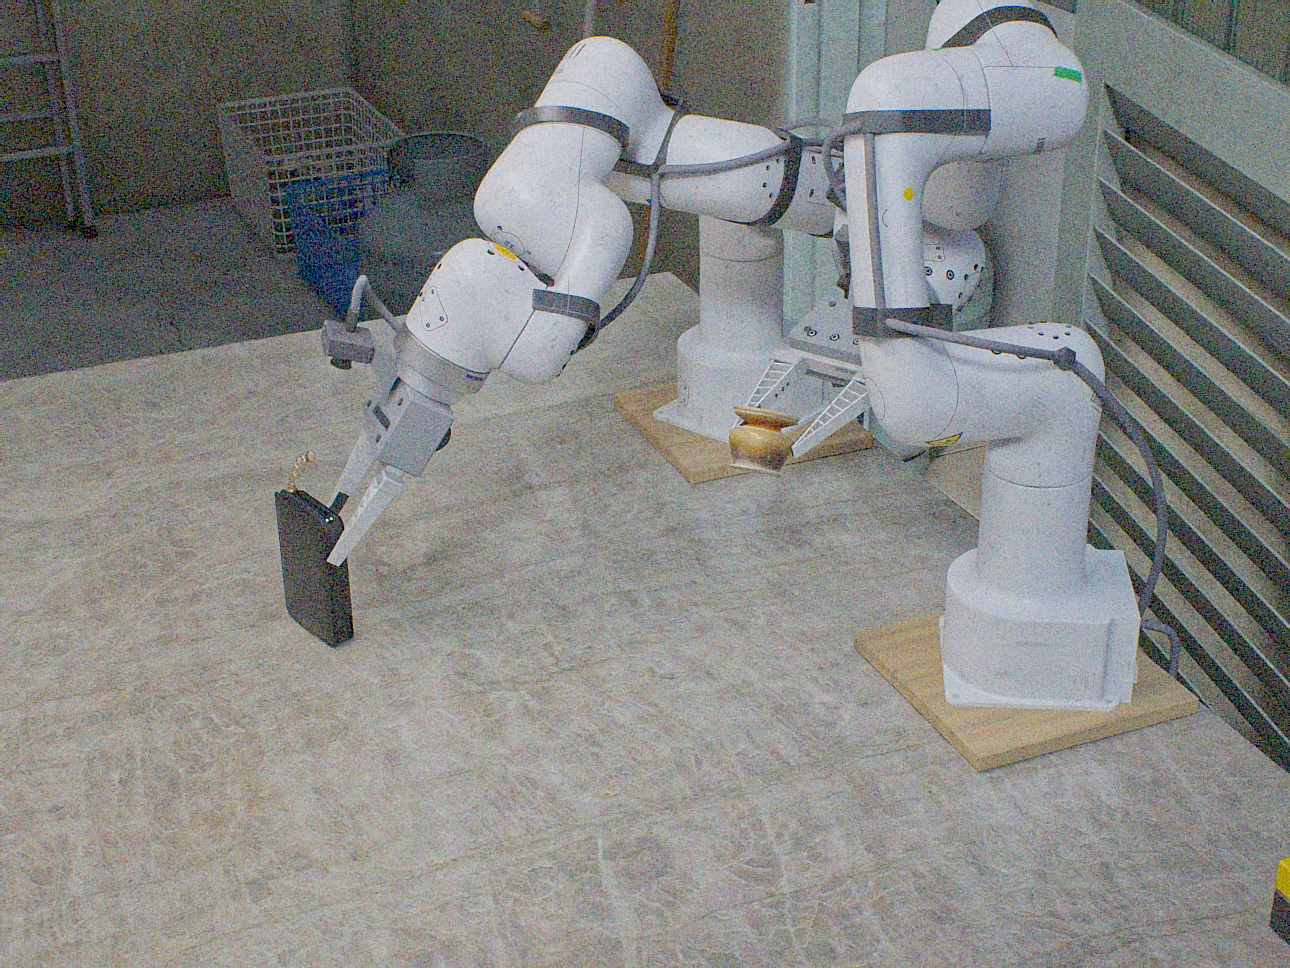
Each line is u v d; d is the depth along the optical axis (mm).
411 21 4976
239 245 5171
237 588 1761
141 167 5378
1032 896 1376
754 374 1944
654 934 1346
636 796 1483
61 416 2079
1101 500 2560
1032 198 4125
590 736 1553
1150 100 2257
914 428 1452
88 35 5185
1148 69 2254
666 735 1553
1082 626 1519
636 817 1461
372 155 5042
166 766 1524
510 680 1624
